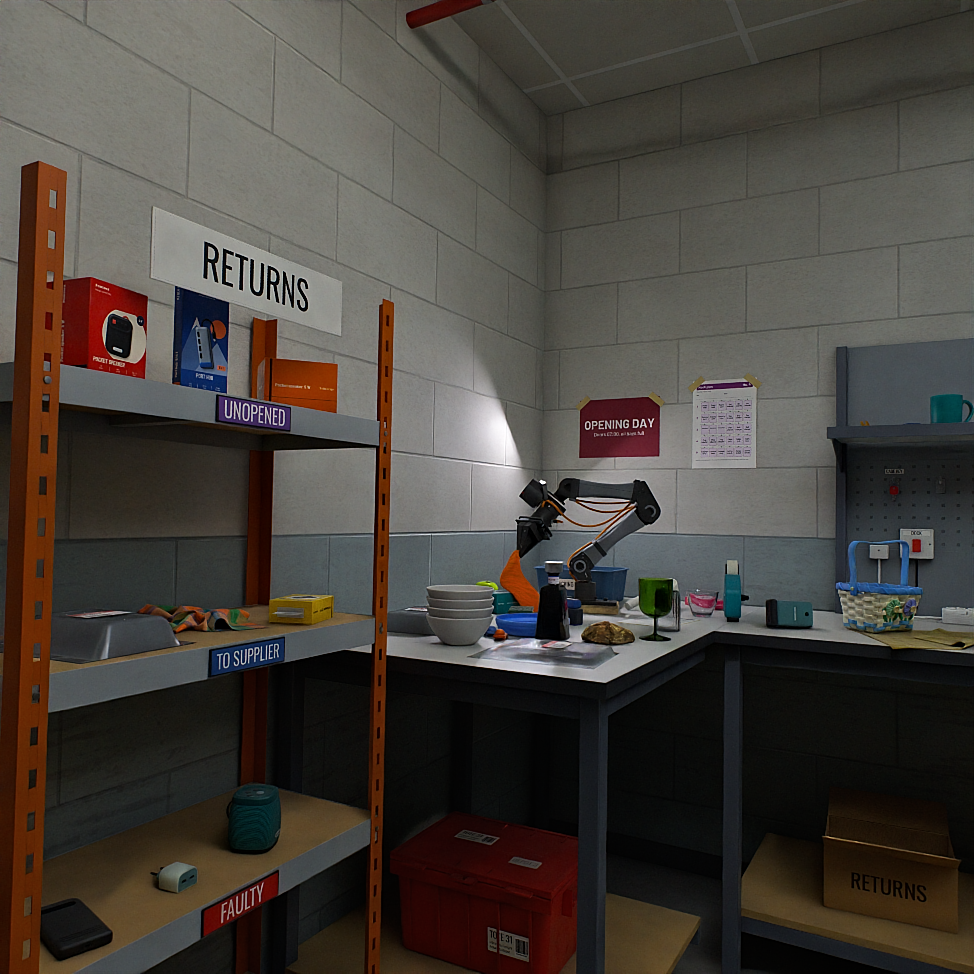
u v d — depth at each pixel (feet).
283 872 4.336
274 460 5.893
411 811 7.421
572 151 9.792
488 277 8.680
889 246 8.030
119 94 4.779
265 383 4.638
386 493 5.127
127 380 3.503
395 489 7.201
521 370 9.364
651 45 8.440
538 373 9.760
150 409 3.605
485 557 8.626
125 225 4.815
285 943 5.720
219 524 5.444
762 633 6.530
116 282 4.763
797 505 8.369
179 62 5.156
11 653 3.119
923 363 7.804
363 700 6.803
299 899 6.125
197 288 3.817
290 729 5.768
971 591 7.539
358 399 6.743
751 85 8.759
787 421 8.448
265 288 4.201
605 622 5.965
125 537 4.816
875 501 7.967
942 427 6.966
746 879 7.238
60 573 4.460
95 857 4.382
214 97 5.404
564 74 9.026
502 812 8.963
